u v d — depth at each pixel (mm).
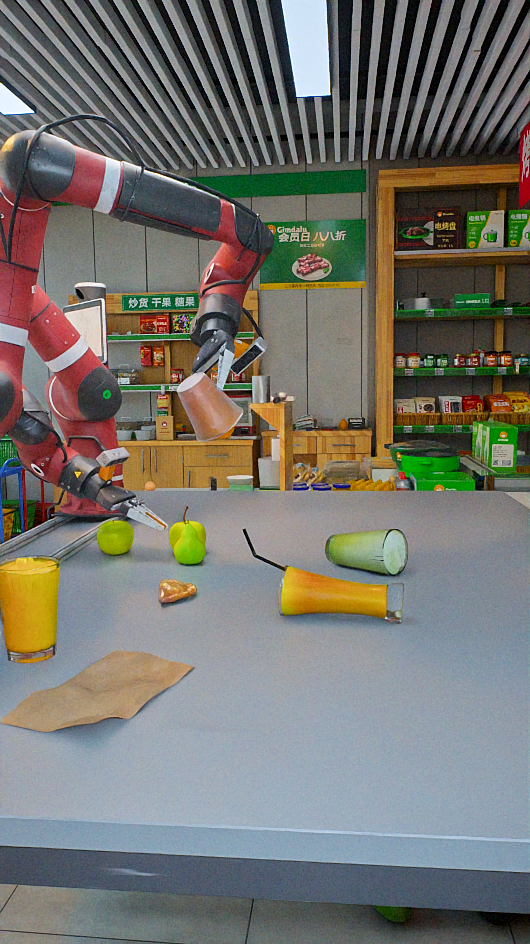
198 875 629
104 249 5690
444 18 3273
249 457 5208
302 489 3395
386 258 4986
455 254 4964
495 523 1875
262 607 1205
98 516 1941
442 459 3426
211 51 3568
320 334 5577
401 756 721
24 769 706
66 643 1050
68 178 1184
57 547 1672
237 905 1771
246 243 1340
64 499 5402
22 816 630
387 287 5008
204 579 1381
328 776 686
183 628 1107
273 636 1066
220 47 4496
